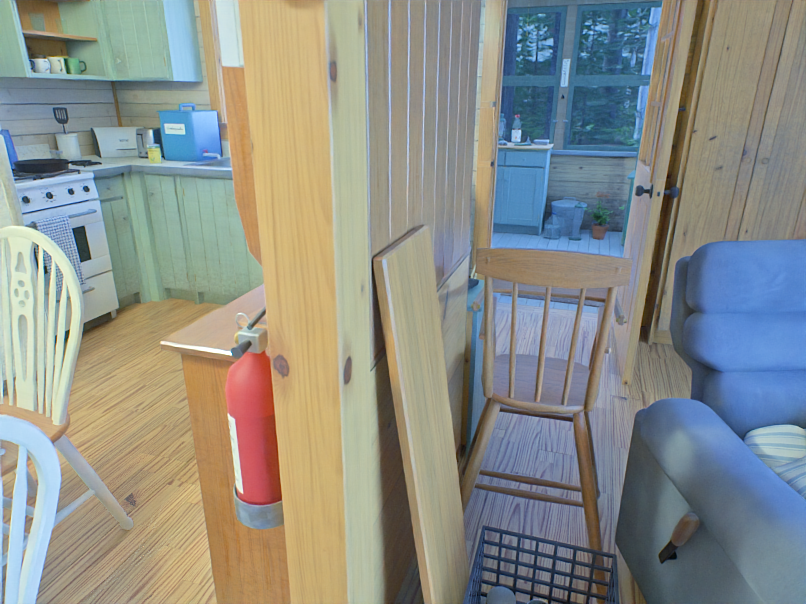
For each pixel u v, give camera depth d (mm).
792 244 1479
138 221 3706
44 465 870
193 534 1852
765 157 2757
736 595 1146
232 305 1380
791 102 2659
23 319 2591
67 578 1689
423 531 1214
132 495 2029
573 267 1333
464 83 1561
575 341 1426
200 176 3488
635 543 1598
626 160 5635
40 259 1613
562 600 1492
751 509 1114
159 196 3610
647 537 1522
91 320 3391
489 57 3249
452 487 1436
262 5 692
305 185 755
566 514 1947
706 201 2905
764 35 2606
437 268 1517
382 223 1068
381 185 1040
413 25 1105
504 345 3241
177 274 3779
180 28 3618
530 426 2455
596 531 1568
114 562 1744
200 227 3593
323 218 764
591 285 1342
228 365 1169
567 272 1340
